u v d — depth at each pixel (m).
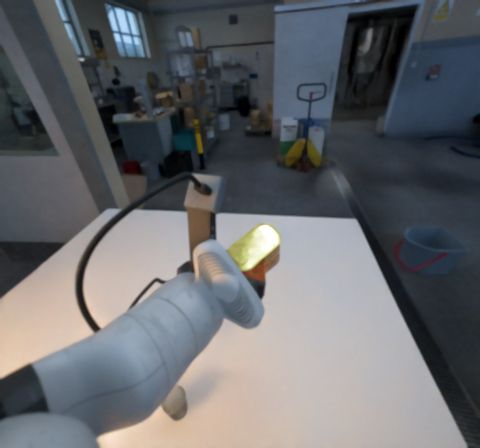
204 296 0.220
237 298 0.206
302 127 4.274
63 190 1.685
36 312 0.743
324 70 4.325
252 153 4.421
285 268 0.840
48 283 0.841
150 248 0.973
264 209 2.740
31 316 0.732
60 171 1.599
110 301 0.760
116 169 1.720
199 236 0.241
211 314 0.215
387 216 2.493
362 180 3.239
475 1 3.679
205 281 0.217
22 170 1.625
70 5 4.869
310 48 4.178
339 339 0.619
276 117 4.904
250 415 0.497
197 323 0.198
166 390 0.158
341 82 7.883
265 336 0.637
